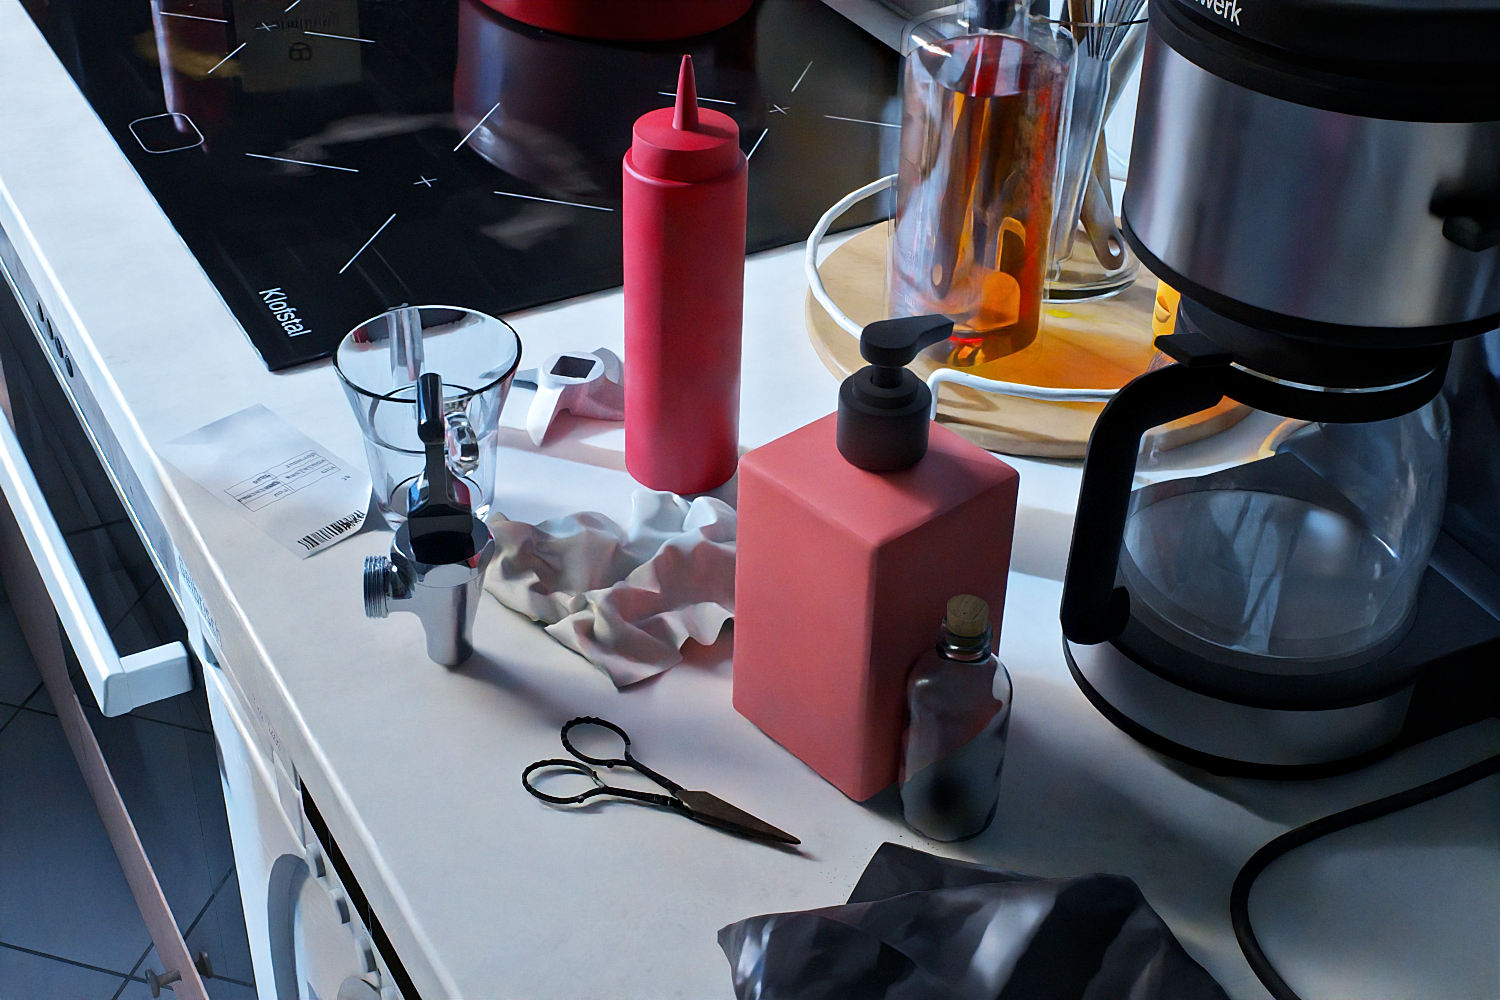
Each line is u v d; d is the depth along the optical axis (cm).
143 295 112.3
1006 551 79.1
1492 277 69.4
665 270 90.9
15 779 210.9
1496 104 65.0
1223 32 67.8
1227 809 81.0
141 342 108.3
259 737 99.8
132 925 195.0
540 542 92.1
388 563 85.1
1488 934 75.8
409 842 78.6
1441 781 81.6
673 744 83.5
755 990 68.7
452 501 82.1
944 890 73.5
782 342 109.6
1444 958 74.8
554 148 127.2
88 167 124.9
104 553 139.4
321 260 115.0
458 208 120.4
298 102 132.0
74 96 133.3
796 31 143.2
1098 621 79.0
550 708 85.1
